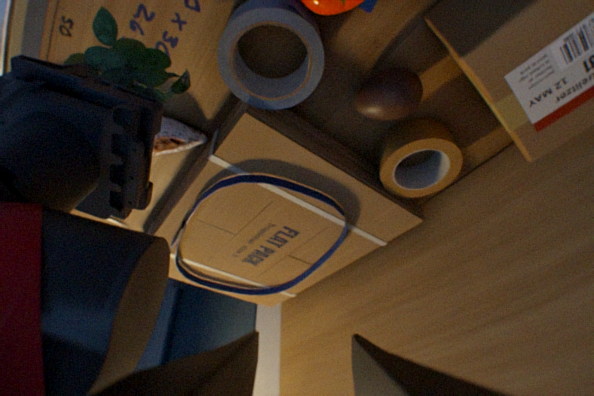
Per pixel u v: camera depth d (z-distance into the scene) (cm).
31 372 7.8
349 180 44.0
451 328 43.1
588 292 30.8
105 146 17.2
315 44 31.0
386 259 58.5
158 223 55.7
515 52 24.8
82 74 22.2
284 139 38.6
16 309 8.3
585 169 35.6
